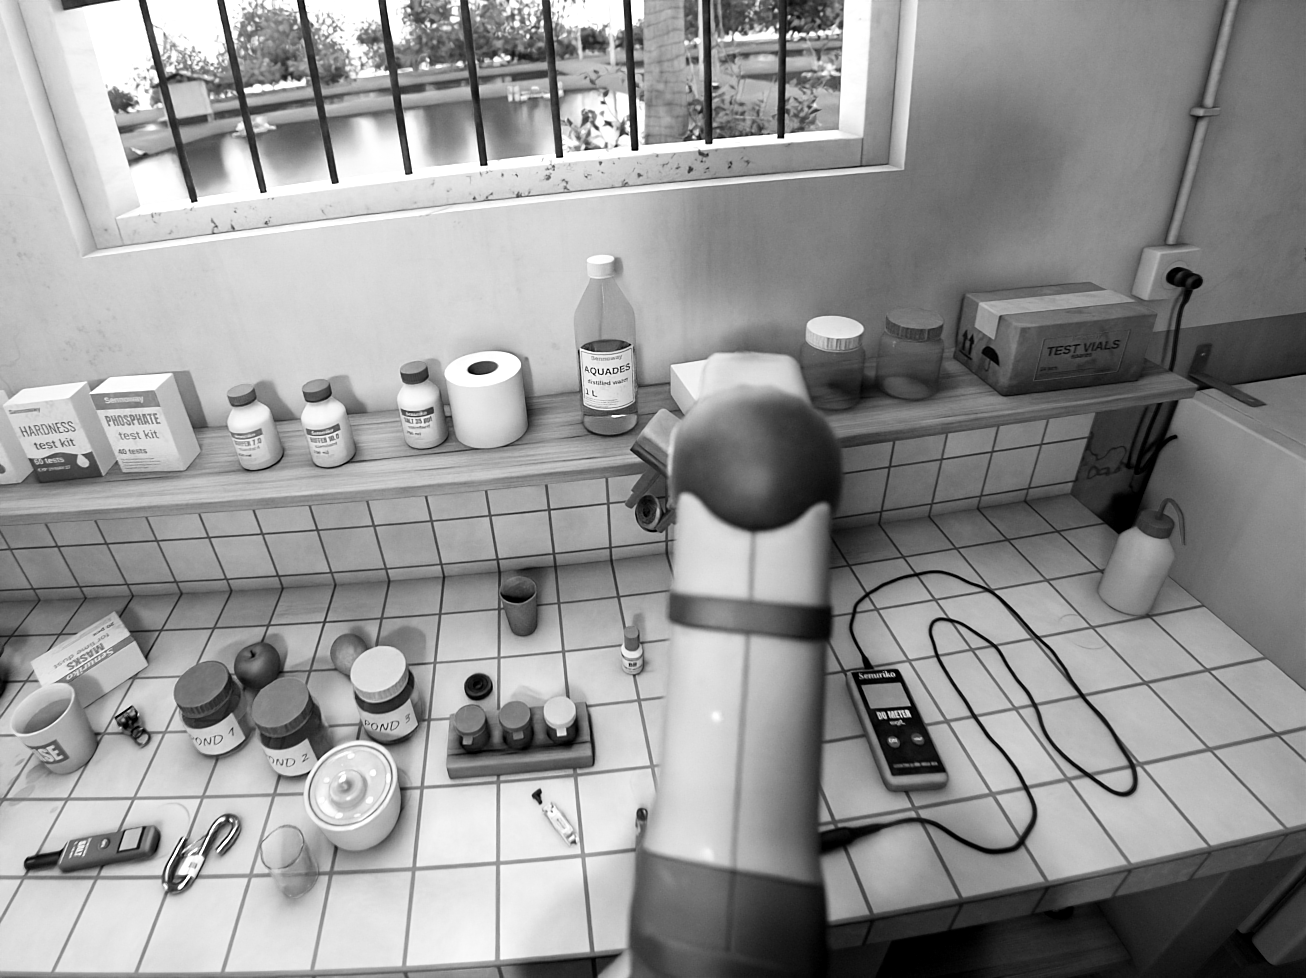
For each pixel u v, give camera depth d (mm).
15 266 900
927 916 614
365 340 970
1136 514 1120
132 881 698
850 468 1091
